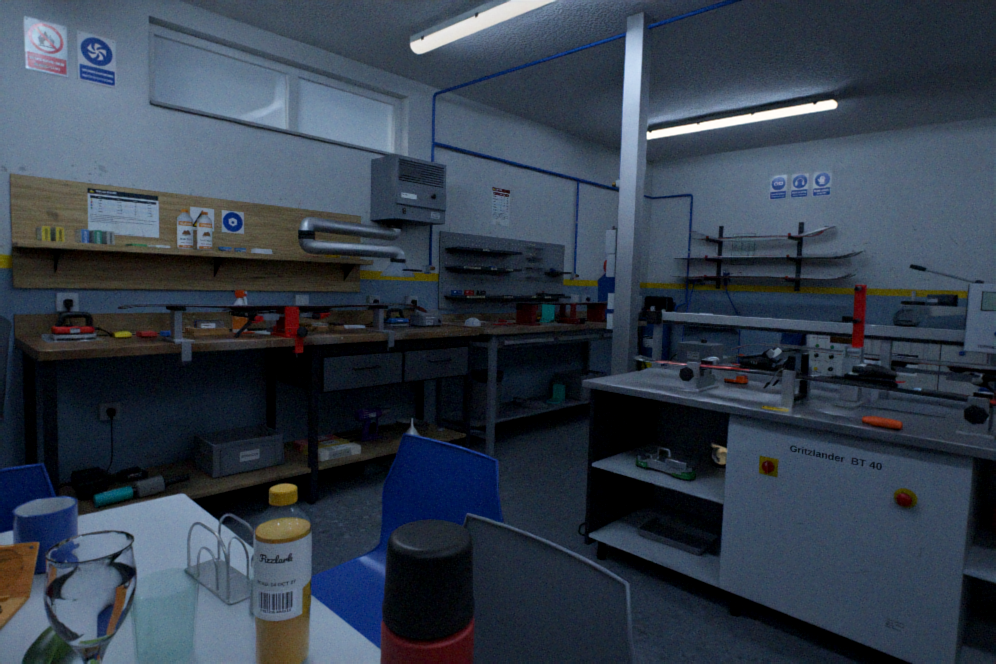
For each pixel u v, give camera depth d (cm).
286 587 67.6
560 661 88.6
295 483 341.0
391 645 45.0
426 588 44.0
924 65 351.6
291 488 69.6
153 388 303.1
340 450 327.5
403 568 44.3
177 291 307.9
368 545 264.7
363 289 389.8
